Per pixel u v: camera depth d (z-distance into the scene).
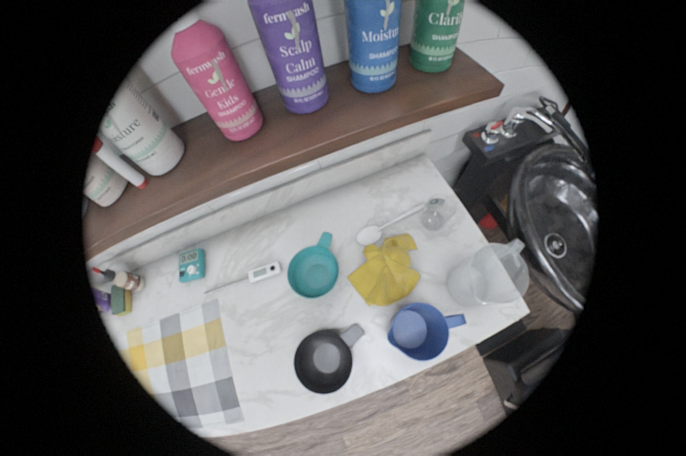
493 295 0.488
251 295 0.552
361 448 1.028
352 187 0.652
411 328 0.479
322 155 0.301
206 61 0.201
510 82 0.541
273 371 0.473
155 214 0.272
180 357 0.500
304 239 0.600
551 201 0.714
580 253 0.633
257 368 0.479
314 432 1.086
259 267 0.568
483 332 0.459
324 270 0.554
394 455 0.990
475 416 1.022
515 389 0.792
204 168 0.290
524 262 0.553
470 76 0.313
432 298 0.503
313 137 0.290
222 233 0.636
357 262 0.558
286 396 0.449
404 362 0.455
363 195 0.637
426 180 0.635
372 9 0.213
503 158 0.636
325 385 0.431
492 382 1.086
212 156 0.298
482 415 1.016
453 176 0.934
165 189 0.284
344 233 0.594
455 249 0.544
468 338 0.458
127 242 0.528
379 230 0.580
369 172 0.652
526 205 0.530
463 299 0.494
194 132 0.326
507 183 0.805
